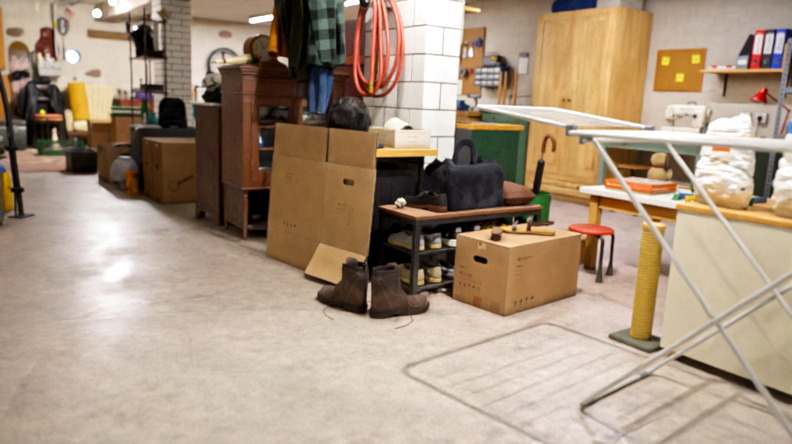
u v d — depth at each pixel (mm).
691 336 1756
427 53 3548
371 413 1982
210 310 2851
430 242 3220
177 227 4549
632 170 6232
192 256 3769
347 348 2489
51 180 6510
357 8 9505
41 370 2175
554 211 6022
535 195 3571
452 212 3221
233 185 4281
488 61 8058
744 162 2315
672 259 1797
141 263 3567
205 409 1959
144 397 2018
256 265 3636
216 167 4600
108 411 1920
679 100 6157
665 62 6235
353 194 3262
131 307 2842
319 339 2569
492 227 3416
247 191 4183
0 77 4495
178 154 5430
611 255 3752
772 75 5458
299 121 4293
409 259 3631
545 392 2185
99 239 4083
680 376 2370
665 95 6271
